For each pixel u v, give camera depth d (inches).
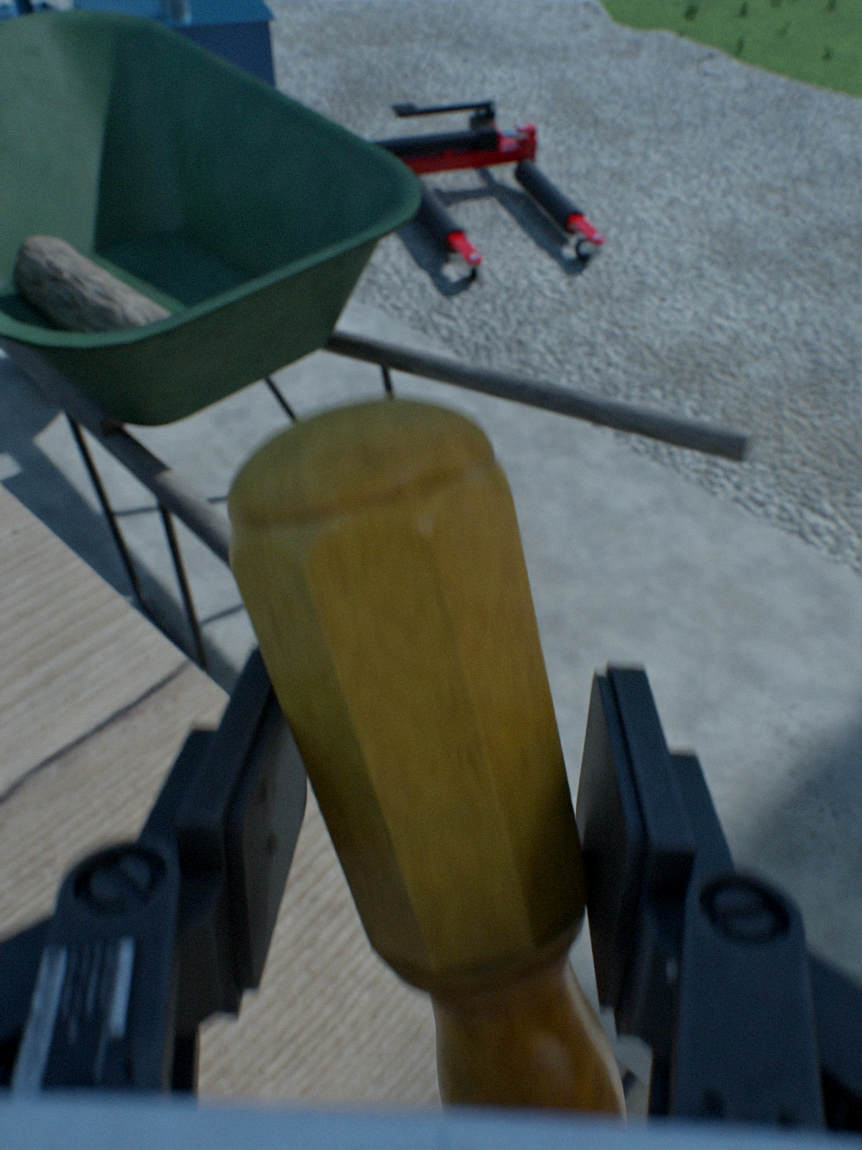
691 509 70.46
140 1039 3.10
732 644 61.59
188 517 43.85
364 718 4.32
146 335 40.21
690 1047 3.17
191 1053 3.99
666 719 57.22
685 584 65.10
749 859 51.18
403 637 4.23
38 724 16.03
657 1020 3.97
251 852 4.22
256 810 4.28
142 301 52.55
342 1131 2.58
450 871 4.55
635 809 4.18
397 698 4.30
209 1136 2.55
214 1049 12.69
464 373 52.43
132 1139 2.54
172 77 61.06
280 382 78.69
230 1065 12.57
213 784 4.13
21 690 16.49
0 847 14.49
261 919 4.53
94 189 61.59
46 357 43.30
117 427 50.81
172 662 17.07
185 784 4.59
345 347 57.02
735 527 69.35
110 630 17.50
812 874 50.78
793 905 3.77
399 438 4.19
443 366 53.19
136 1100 2.70
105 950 3.40
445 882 4.56
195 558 64.38
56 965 3.34
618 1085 5.43
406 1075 12.60
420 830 4.48
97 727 16.05
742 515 70.29
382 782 4.41
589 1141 2.59
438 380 53.91
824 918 49.12
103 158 62.06
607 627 62.04
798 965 3.50
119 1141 2.53
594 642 61.10
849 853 51.75
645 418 46.76
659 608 63.44
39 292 54.76
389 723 4.33
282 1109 2.64
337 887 14.33
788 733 56.99
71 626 17.52
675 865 3.96
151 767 15.57
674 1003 3.86
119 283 54.37
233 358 48.62
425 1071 12.64
